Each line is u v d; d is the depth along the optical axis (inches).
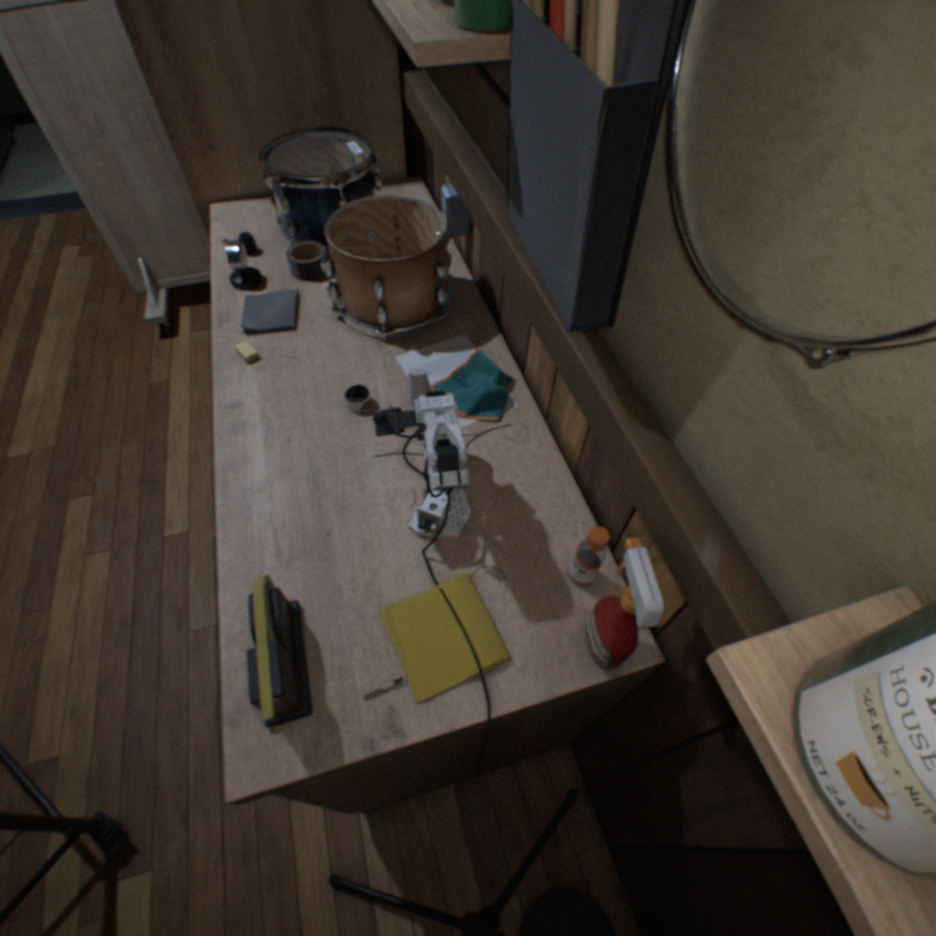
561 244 22.87
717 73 17.67
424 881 49.09
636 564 23.92
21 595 64.66
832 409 16.35
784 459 18.72
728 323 19.89
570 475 37.51
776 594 20.65
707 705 27.32
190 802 52.39
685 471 24.31
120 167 76.64
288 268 51.49
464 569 33.14
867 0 12.65
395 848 50.54
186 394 84.96
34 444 78.48
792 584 19.69
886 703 9.97
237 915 47.35
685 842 33.80
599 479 34.20
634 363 27.05
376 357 44.25
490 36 24.33
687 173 17.05
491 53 24.86
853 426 15.78
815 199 15.30
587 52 17.11
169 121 51.79
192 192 57.41
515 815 52.30
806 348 14.32
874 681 10.40
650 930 44.89
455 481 27.55
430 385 42.25
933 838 9.53
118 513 71.78
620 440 26.34
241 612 31.23
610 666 28.87
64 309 97.10
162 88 49.60
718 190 18.84
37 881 44.37
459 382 42.18
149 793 52.76
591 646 29.45
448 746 31.64
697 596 22.68
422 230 47.17
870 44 12.87
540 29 19.72
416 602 31.62
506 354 44.73
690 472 24.28
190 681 59.17
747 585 21.04
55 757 54.64
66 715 56.82
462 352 44.75
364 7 49.26
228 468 37.34
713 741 27.64
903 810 9.84
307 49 50.51
